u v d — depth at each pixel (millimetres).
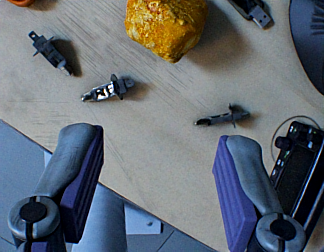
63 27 273
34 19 268
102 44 281
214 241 338
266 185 84
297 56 306
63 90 285
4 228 1219
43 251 62
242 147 95
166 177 315
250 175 86
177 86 297
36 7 266
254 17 285
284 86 311
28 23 268
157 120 302
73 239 79
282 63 306
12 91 279
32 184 1196
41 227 66
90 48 280
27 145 1162
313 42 280
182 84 298
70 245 1270
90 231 742
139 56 287
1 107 280
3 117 283
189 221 329
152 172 312
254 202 78
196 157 315
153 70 291
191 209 326
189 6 242
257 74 305
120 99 293
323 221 354
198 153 314
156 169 312
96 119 294
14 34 269
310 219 278
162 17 224
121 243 736
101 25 277
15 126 286
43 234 66
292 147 306
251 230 76
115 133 299
